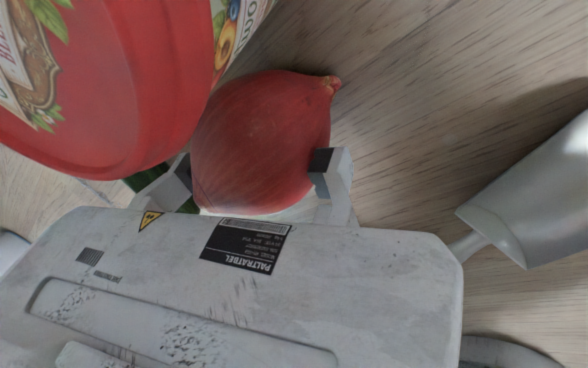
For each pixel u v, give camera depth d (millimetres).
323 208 129
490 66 148
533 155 160
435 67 157
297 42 174
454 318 84
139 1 58
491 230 191
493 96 157
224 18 84
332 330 91
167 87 71
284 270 109
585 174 161
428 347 80
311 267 106
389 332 86
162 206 187
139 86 66
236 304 107
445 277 90
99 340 117
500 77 150
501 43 141
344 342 88
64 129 95
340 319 92
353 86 180
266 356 96
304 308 98
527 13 131
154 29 62
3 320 137
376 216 244
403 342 83
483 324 289
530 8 129
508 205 193
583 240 164
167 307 117
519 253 190
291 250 112
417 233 101
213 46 78
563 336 260
